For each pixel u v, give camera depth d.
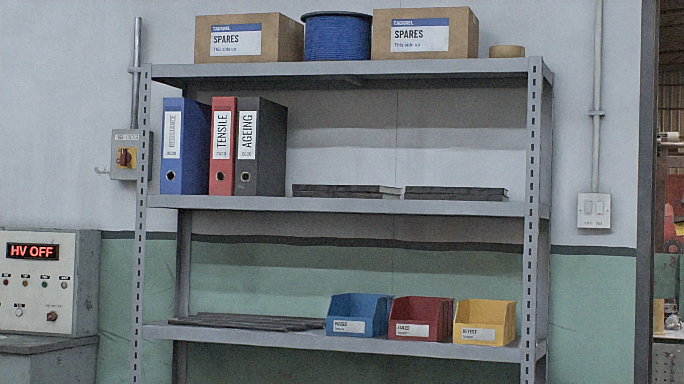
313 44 3.359
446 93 3.526
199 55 3.495
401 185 3.559
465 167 3.496
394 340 3.195
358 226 3.597
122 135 3.798
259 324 3.454
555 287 3.392
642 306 3.309
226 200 3.376
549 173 3.407
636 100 3.342
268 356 3.674
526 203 3.089
